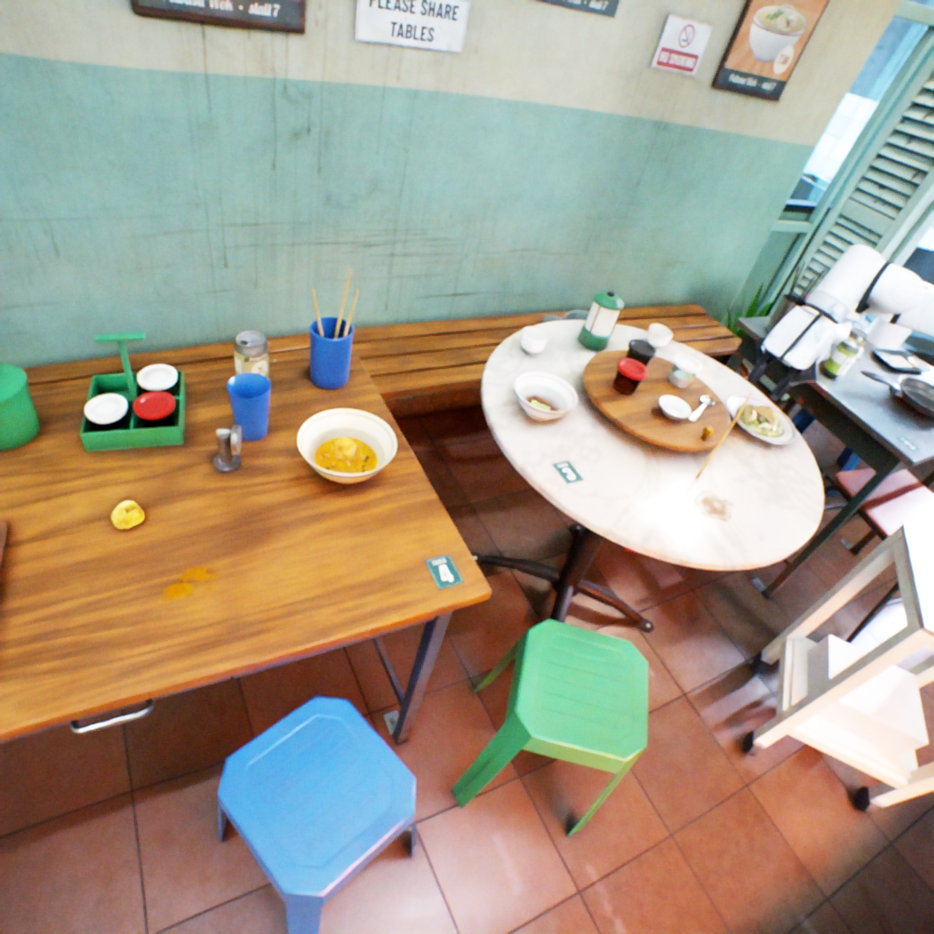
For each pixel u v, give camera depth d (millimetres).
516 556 1946
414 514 1000
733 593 1994
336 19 1262
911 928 1317
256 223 1538
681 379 1348
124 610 775
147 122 1251
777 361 1800
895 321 1019
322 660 1564
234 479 982
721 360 2728
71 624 744
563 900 1239
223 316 1696
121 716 735
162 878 1134
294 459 1041
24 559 797
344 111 1421
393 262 1817
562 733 1073
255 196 1484
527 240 1971
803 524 1169
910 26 5354
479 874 1252
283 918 1126
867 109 5762
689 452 1270
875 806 1451
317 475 1024
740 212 2301
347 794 932
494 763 1188
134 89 1196
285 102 1347
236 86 1277
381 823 908
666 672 1722
